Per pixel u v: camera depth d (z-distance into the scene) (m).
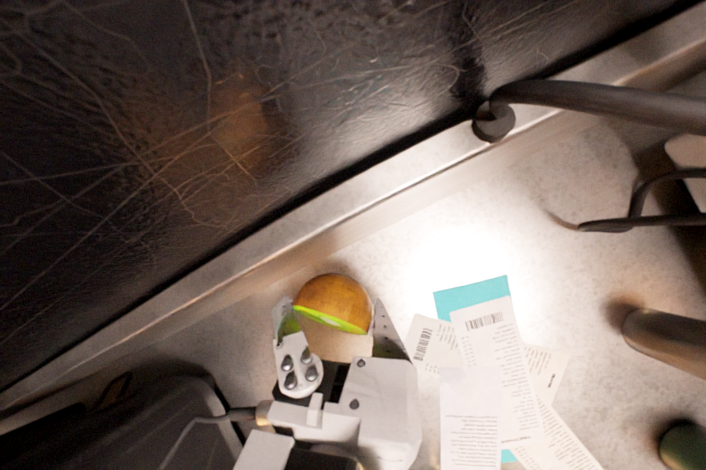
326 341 0.211
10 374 0.151
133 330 0.137
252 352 0.229
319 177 0.097
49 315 0.089
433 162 0.096
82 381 0.303
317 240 0.118
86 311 0.107
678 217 0.087
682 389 0.146
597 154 0.162
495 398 0.176
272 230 0.112
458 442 0.184
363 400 0.085
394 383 0.091
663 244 0.151
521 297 0.175
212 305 0.170
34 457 0.126
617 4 0.059
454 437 0.185
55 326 0.105
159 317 0.131
